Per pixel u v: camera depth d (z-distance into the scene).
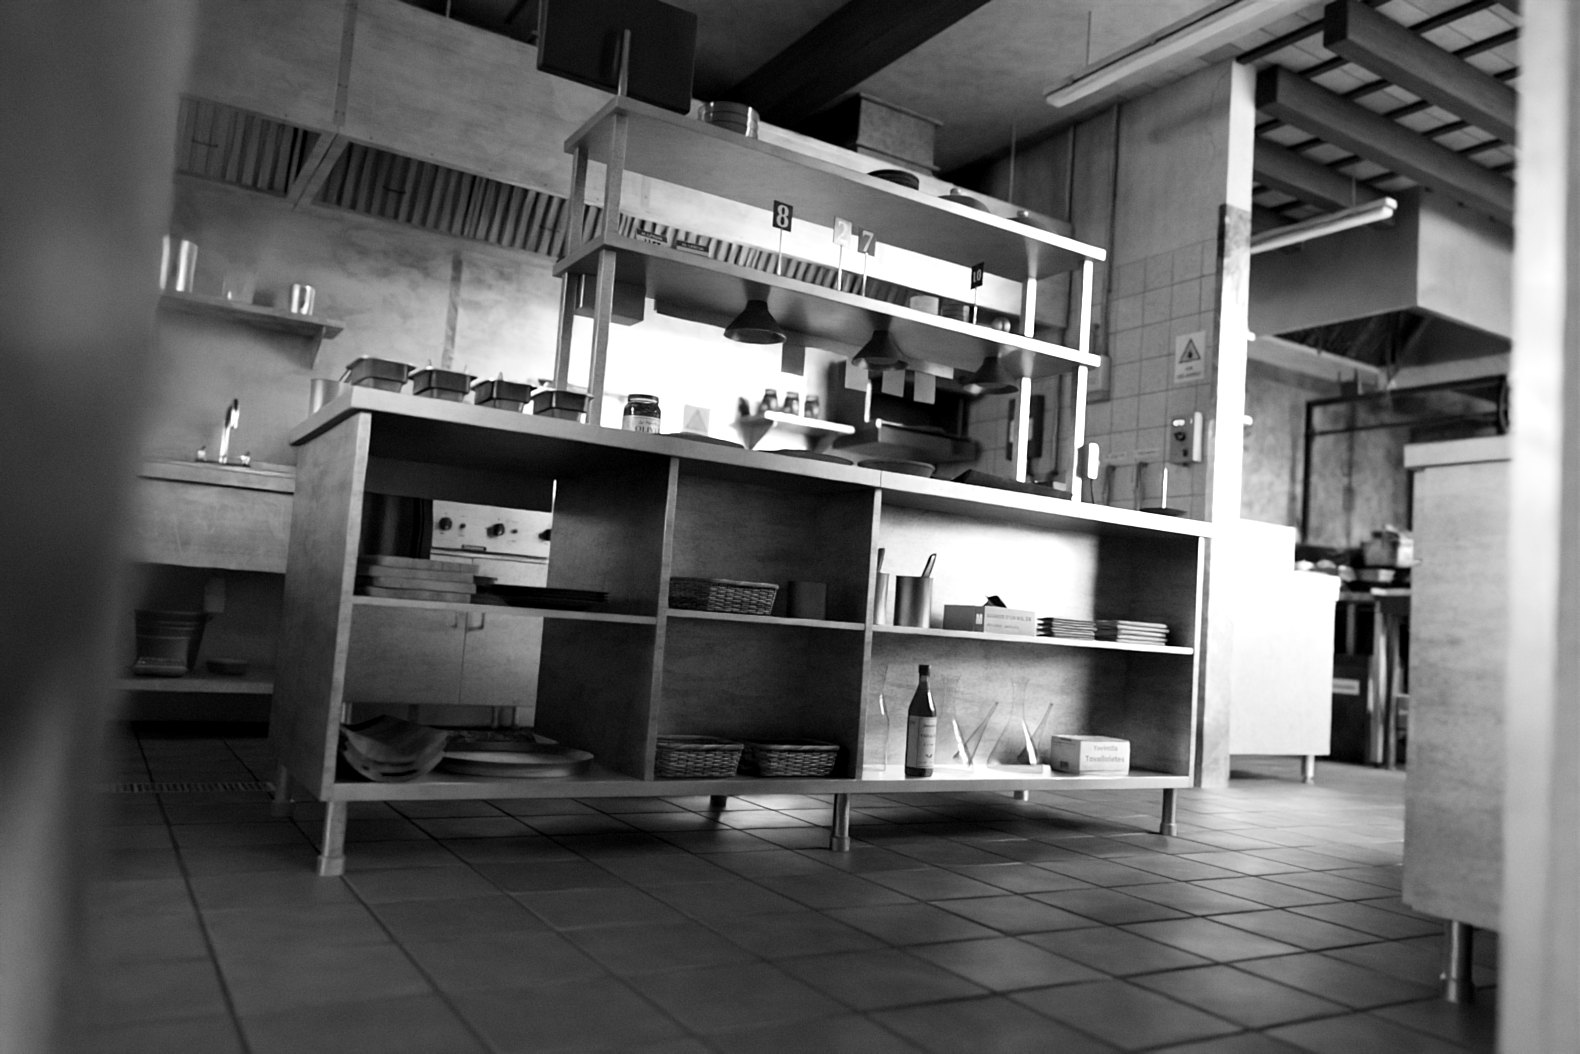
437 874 2.207
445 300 4.890
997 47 4.889
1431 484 1.939
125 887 1.953
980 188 6.152
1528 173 1.035
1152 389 5.000
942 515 3.196
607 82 2.699
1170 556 3.455
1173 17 4.560
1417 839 1.897
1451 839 1.851
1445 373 7.558
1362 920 2.391
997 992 1.727
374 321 4.736
